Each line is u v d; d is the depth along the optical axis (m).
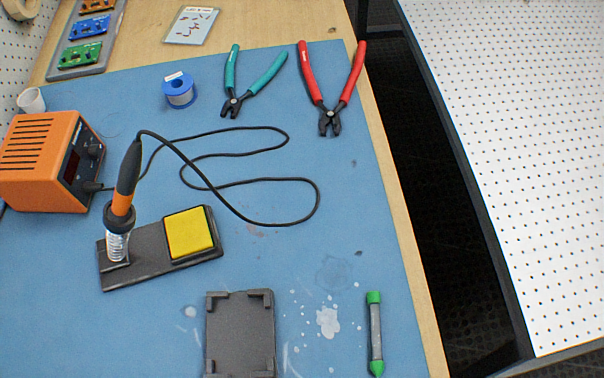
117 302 0.549
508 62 1.024
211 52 0.811
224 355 0.500
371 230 0.598
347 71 0.765
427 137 1.817
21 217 0.624
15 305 0.544
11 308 0.541
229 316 0.527
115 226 0.482
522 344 0.719
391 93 1.957
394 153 1.777
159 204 0.631
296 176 0.650
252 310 0.531
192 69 0.783
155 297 0.553
